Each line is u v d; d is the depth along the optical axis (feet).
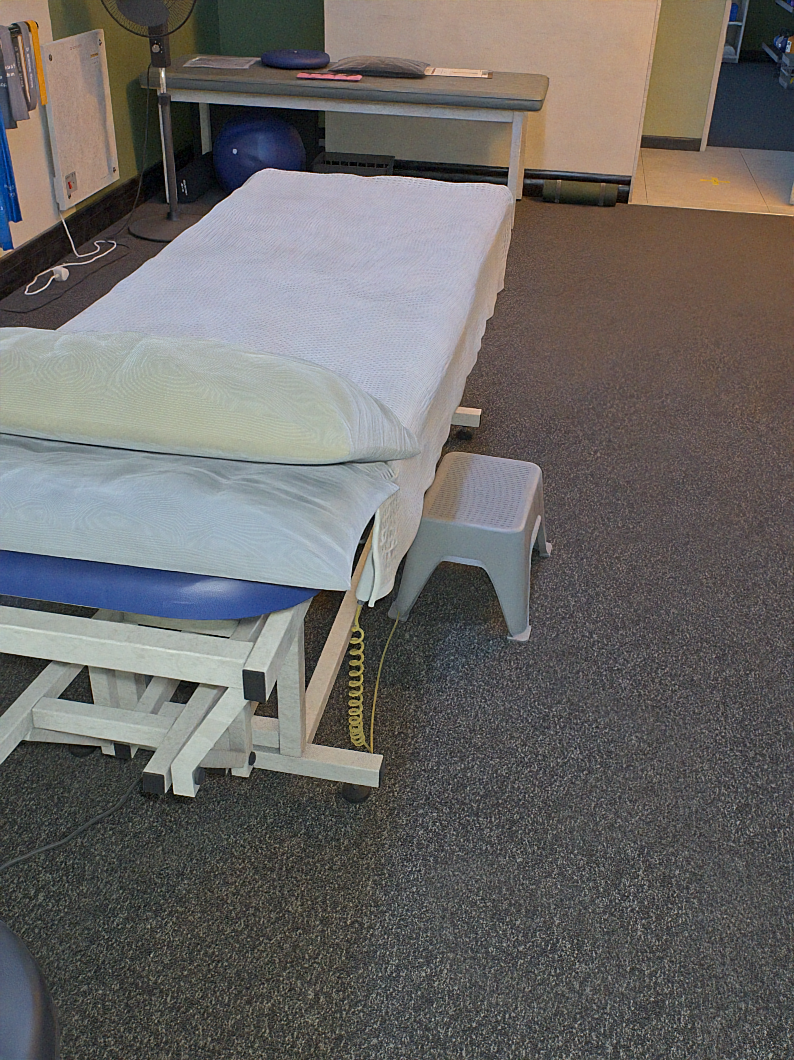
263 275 6.360
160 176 16.737
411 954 5.032
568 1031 4.717
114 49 14.798
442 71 15.896
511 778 6.040
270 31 18.733
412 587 7.195
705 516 8.627
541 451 9.531
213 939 5.071
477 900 5.309
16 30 11.272
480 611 7.413
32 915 5.157
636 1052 4.641
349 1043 4.638
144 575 3.191
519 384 10.791
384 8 16.233
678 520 8.560
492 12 16.000
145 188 16.204
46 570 3.233
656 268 14.211
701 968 5.012
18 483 3.195
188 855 5.500
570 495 8.859
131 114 15.606
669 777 6.083
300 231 7.191
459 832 5.686
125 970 4.914
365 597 4.771
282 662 3.796
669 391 10.749
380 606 7.430
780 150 20.934
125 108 15.377
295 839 5.612
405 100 14.708
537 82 15.346
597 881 5.432
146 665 3.721
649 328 12.269
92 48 13.803
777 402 10.595
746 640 7.216
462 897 5.322
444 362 5.569
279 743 5.746
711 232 15.781
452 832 5.684
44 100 12.007
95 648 3.725
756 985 4.943
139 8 13.175
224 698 3.748
